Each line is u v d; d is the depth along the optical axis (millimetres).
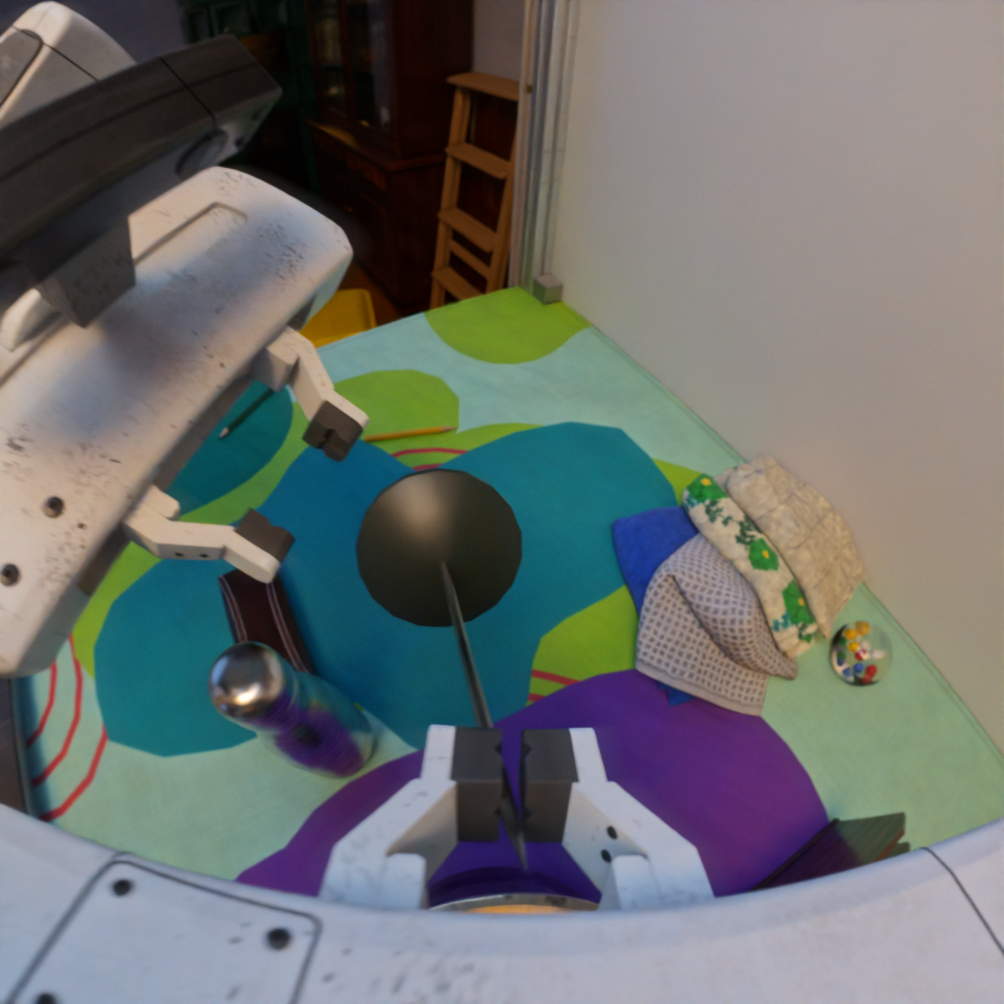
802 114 344
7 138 56
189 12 1664
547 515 555
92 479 109
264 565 139
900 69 247
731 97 393
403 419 635
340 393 662
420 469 587
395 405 650
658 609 434
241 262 153
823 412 483
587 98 549
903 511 435
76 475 106
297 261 167
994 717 382
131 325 126
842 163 339
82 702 393
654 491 581
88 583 123
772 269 462
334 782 381
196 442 155
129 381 121
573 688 442
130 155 77
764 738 412
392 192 1627
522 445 615
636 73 467
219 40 92
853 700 430
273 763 385
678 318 615
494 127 1453
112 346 121
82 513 105
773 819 366
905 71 245
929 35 210
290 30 2035
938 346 341
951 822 343
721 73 385
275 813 360
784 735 413
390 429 624
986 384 313
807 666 454
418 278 1978
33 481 99
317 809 366
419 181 1647
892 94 266
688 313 596
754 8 313
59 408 108
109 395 117
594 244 686
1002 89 189
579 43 504
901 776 379
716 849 354
